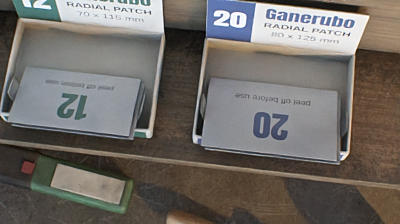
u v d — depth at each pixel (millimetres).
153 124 770
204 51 774
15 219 1105
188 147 769
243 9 721
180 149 768
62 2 749
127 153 767
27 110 748
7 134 774
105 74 789
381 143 769
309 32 744
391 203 1108
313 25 732
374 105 781
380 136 771
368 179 758
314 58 792
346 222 1100
